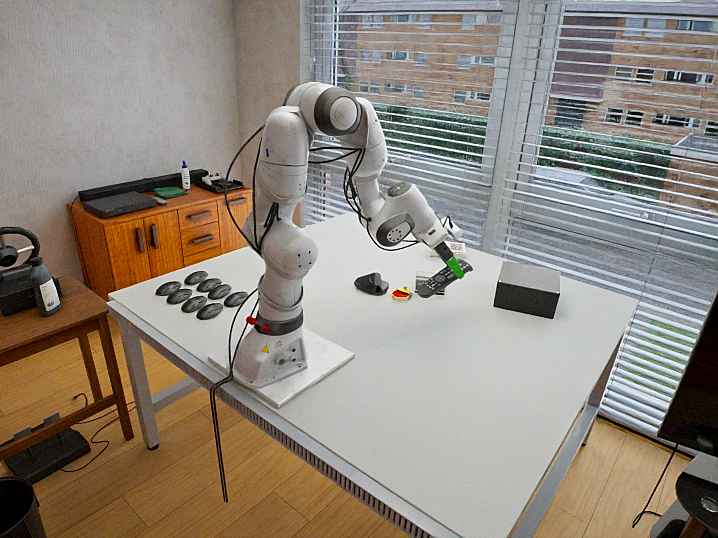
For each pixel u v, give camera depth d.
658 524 1.307
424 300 1.636
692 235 1.793
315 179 3.042
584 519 1.652
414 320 1.511
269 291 1.139
